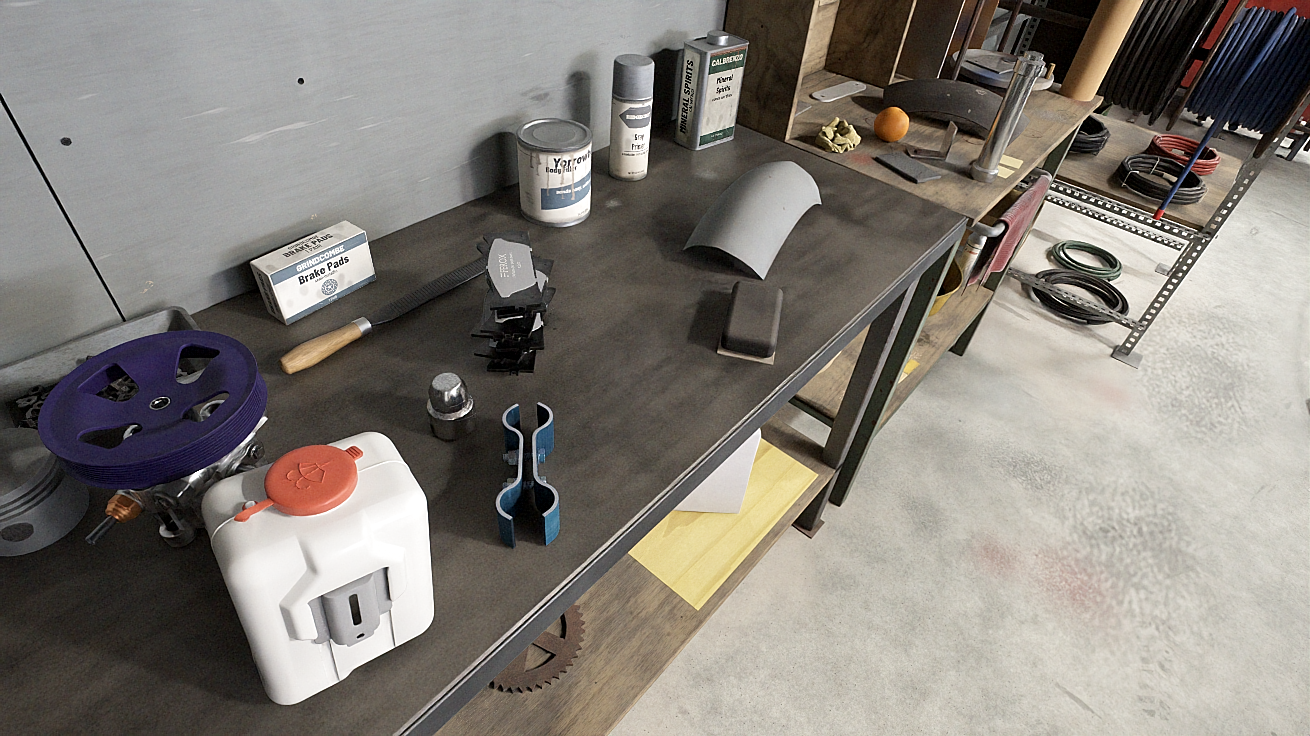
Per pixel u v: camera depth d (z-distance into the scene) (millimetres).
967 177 1320
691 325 873
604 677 1178
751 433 788
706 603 1298
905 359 1461
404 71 874
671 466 697
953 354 2344
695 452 713
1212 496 1946
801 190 1042
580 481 673
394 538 445
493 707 1127
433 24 873
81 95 633
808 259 1013
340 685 511
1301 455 2102
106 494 618
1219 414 2218
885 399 1540
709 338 856
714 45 1175
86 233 691
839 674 1476
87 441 661
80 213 679
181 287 791
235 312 822
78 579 556
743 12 1301
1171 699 1487
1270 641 1611
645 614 1271
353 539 417
